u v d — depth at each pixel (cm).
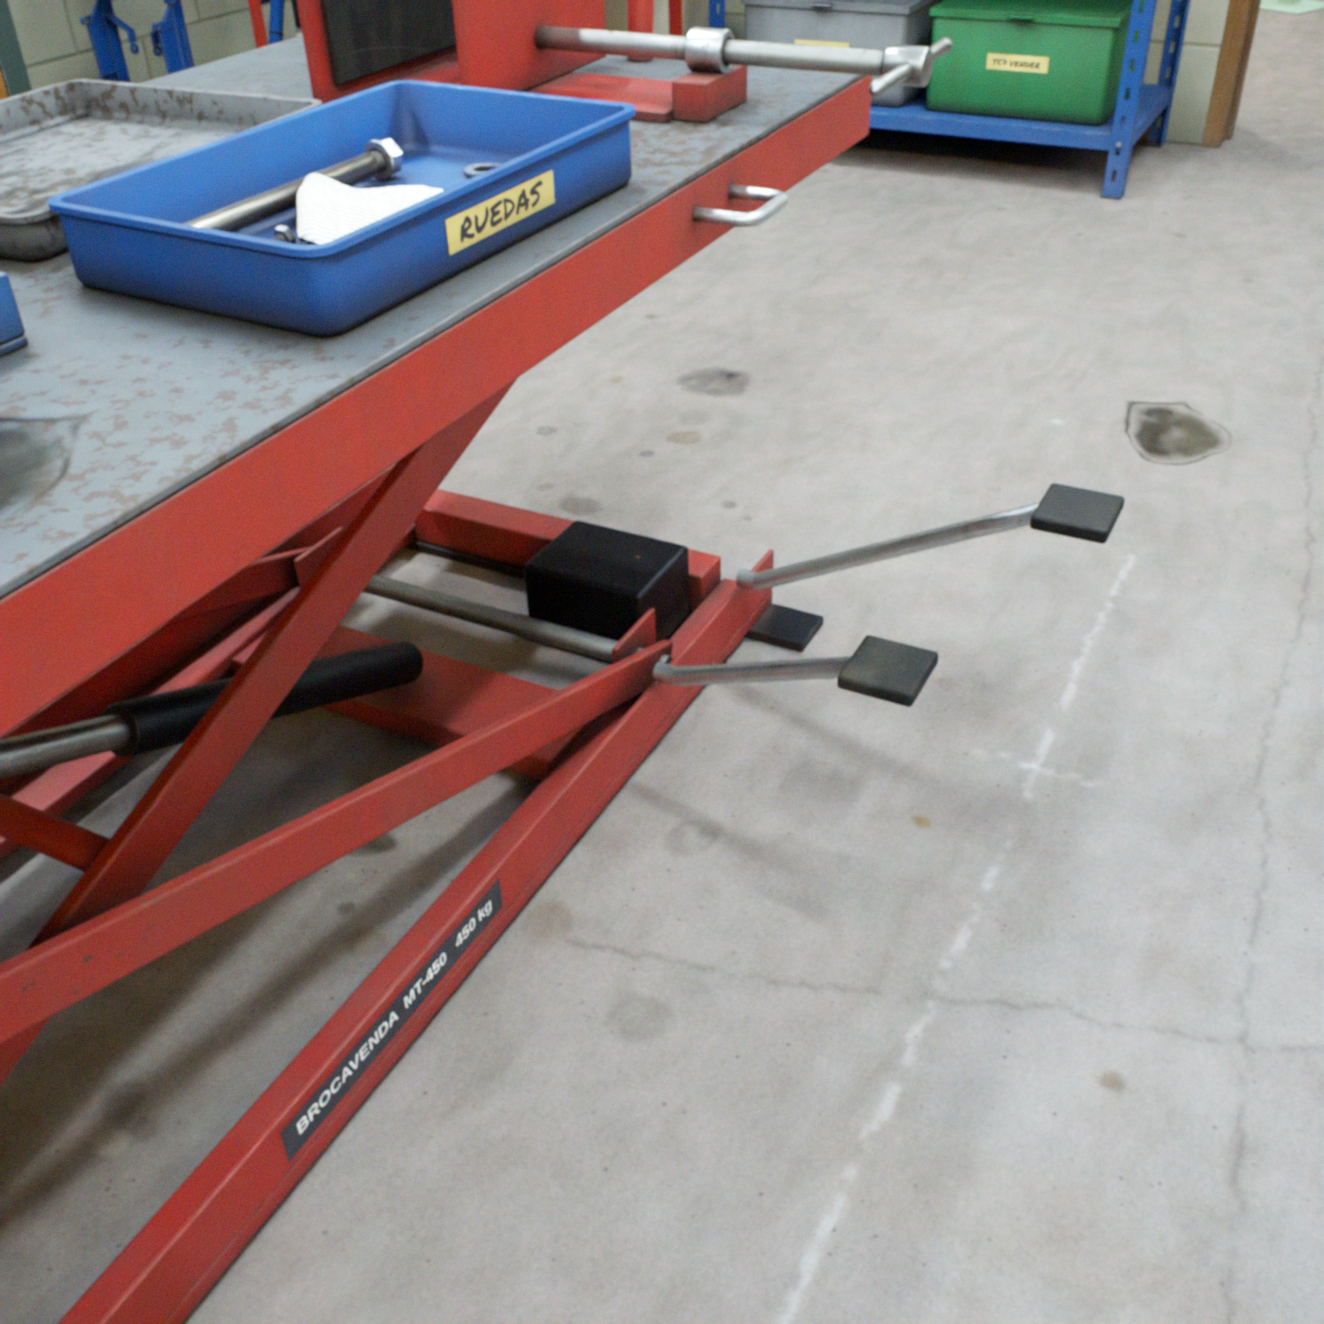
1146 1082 97.6
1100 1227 88.5
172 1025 104.4
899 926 110.6
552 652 144.1
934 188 275.0
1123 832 118.9
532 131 95.5
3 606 52.6
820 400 193.7
